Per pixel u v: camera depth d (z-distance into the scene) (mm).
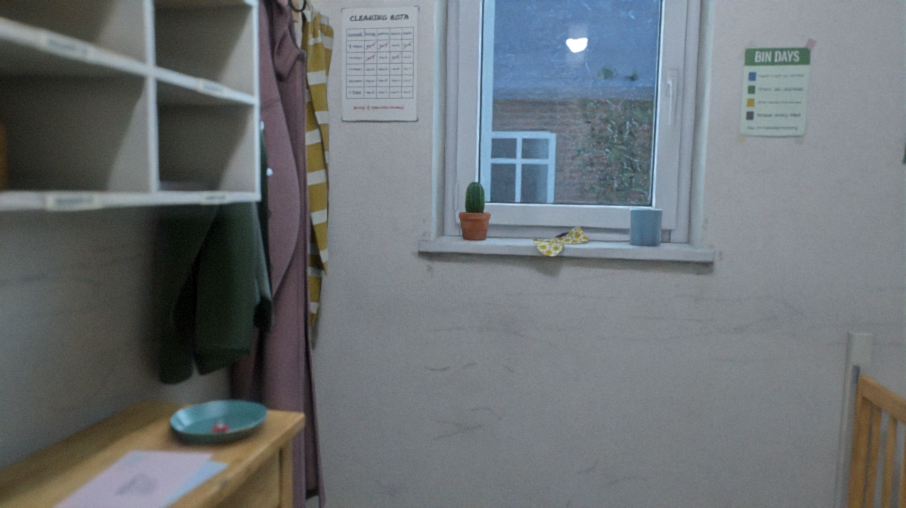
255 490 923
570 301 1696
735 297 1621
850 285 1571
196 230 1082
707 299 1634
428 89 1707
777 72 1550
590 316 1691
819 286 1584
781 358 1616
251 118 986
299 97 1377
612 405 1704
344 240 1790
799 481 1638
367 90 1731
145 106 737
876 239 1550
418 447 1813
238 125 991
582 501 1744
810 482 1634
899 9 1493
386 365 1805
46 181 769
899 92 1510
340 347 1824
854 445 1544
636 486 1714
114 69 694
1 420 852
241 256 1117
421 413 1801
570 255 1655
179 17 991
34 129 765
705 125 1616
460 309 1751
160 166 1021
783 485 1646
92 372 1014
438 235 1842
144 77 733
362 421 1835
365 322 1804
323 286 1815
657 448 1694
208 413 1016
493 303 1733
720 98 1581
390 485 1839
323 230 1623
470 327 1751
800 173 1566
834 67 1529
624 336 1680
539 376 1731
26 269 883
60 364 949
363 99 1735
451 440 1793
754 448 1650
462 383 1771
